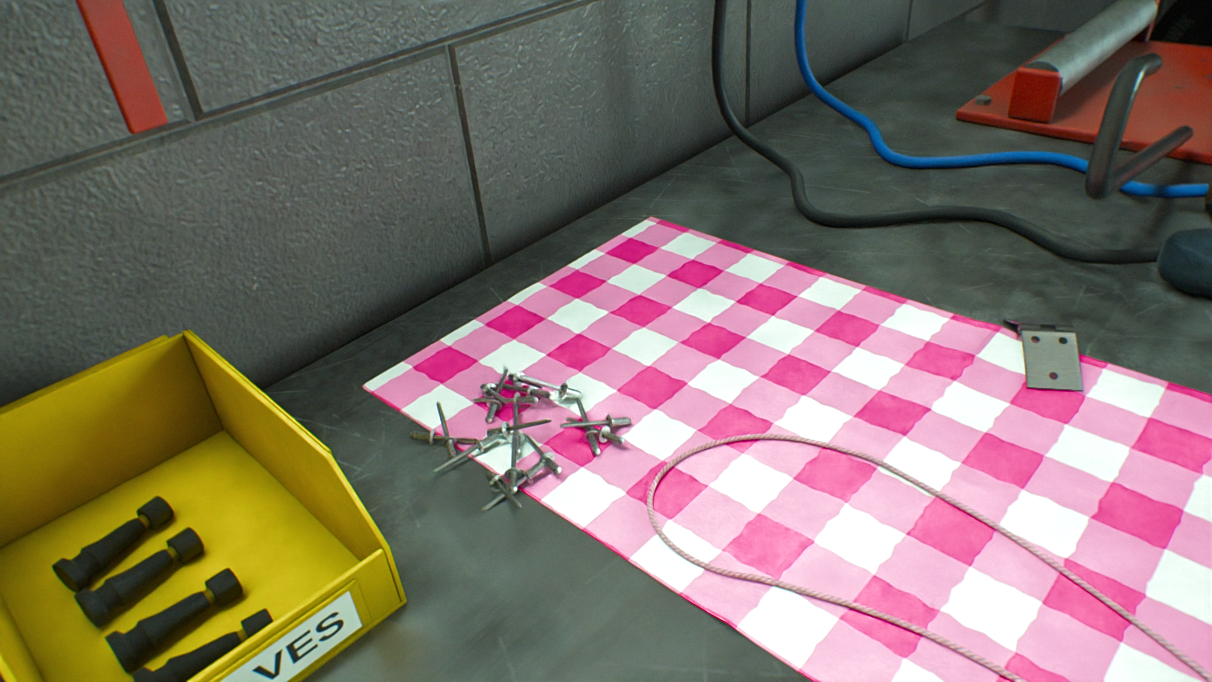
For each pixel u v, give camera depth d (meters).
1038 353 0.499
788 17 0.962
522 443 0.488
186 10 0.493
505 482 0.458
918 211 0.667
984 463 0.444
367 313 0.662
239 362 0.594
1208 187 0.632
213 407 0.508
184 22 0.495
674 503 0.438
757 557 0.403
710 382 0.520
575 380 0.535
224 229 0.554
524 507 0.446
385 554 0.379
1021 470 0.437
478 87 0.669
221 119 0.532
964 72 0.971
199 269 0.550
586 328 0.583
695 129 0.901
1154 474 0.427
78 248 0.493
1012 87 0.883
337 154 0.597
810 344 0.546
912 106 0.894
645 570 0.403
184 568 0.426
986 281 0.594
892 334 0.548
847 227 0.678
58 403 0.443
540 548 0.421
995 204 0.691
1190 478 0.423
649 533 0.422
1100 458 0.440
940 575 0.386
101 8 0.381
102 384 0.456
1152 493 0.417
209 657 0.365
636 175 0.853
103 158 0.489
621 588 0.396
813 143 0.831
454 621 0.388
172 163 0.516
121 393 0.465
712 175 0.786
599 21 0.743
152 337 0.542
